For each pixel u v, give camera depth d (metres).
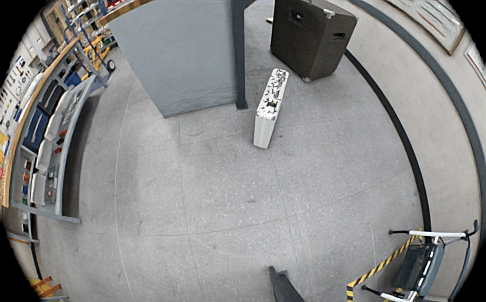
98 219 0.857
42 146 0.662
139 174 1.019
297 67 1.321
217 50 0.770
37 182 0.519
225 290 0.735
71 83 1.122
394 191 0.948
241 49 0.744
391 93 1.131
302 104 1.249
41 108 0.997
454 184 0.462
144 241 0.835
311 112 1.219
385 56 1.016
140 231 0.861
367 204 0.926
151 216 0.908
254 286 0.749
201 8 0.509
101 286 0.604
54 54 0.456
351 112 1.236
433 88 0.584
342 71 1.472
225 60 0.849
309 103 1.255
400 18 0.562
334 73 1.443
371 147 1.103
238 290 0.737
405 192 0.935
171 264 0.789
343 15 0.705
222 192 0.983
